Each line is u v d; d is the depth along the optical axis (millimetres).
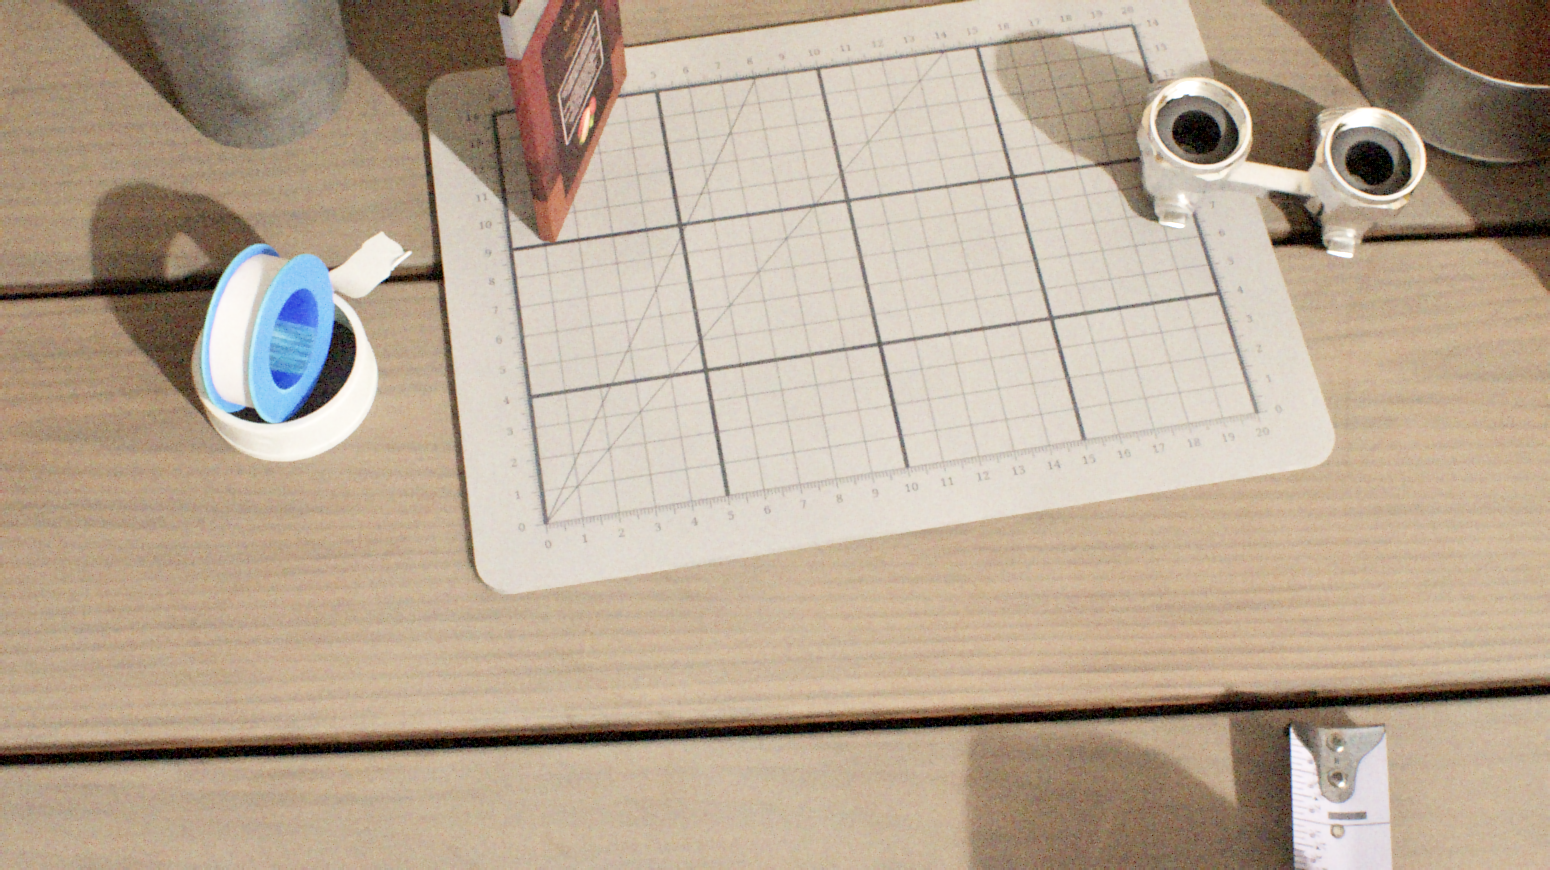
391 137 638
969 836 531
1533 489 578
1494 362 597
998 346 597
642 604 563
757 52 648
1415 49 609
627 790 538
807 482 577
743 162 628
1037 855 529
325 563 569
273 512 577
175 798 537
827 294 606
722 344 598
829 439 583
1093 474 577
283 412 573
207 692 551
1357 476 580
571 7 569
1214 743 543
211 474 582
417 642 558
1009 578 566
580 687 552
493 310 604
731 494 575
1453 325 603
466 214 620
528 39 541
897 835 532
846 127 634
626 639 558
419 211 624
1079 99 639
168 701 550
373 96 645
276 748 553
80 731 546
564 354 597
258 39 590
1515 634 557
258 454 582
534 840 532
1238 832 531
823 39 651
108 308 609
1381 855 517
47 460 585
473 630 560
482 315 603
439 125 636
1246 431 584
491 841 532
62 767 542
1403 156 591
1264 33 655
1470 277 611
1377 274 612
